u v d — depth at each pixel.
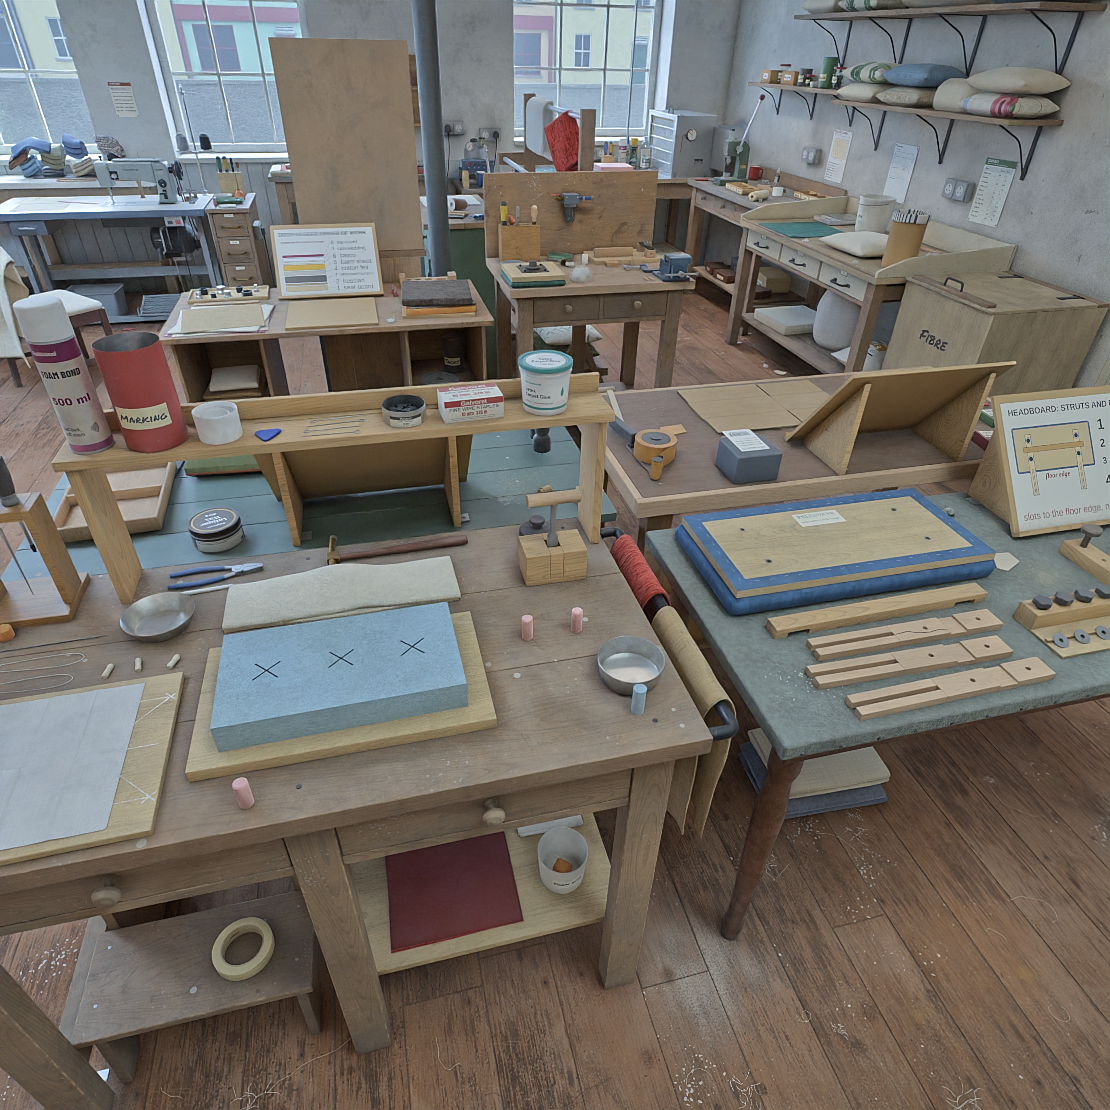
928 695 1.231
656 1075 1.451
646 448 1.814
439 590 1.345
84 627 1.266
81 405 1.119
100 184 4.654
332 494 1.712
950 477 1.890
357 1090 1.421
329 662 1.105
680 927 1.695
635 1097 1.420
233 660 1.104
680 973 1.611
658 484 1.760
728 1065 1.467
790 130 5.280
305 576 1.358
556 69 5.913
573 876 1.510
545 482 1.798
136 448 1.163
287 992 1.361
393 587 1.349
